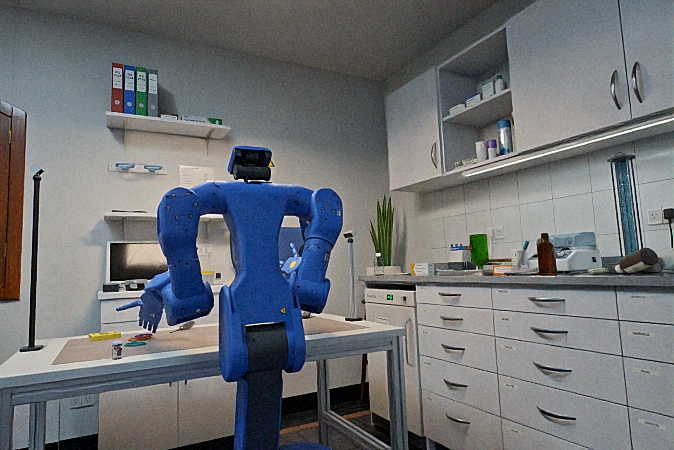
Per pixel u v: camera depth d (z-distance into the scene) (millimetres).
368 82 3484
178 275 1186
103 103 2548
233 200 1258
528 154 1982
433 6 2542
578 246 2061
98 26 2581
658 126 1658
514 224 2384
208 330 1829
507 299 1727
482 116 2413
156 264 2524
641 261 1353
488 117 2434
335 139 3278
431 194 2993
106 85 2566
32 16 2425
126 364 1239
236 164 1352
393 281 2440
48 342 1674
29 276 2288
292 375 2913
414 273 2385
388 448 1740
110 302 2070
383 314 2478
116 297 2073
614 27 1619
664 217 1720
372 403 2565
